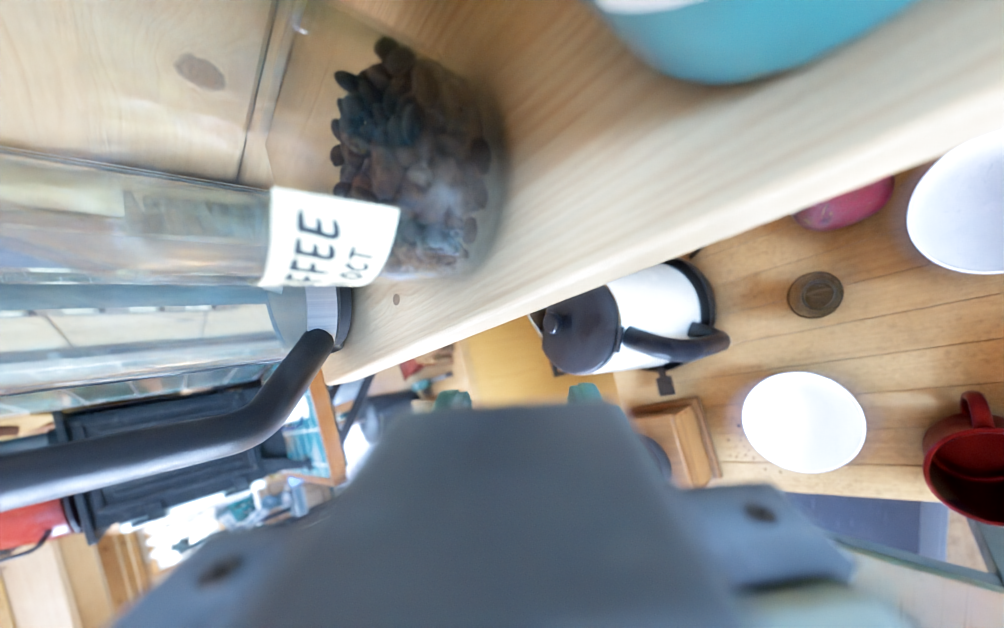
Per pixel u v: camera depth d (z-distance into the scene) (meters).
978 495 0.345
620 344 0.365
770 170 0.073
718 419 0.530
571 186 0.104
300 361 0.180
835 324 0.425
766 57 0.060
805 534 0.053
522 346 1.170
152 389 1.058
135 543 4.089
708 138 0.079
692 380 0.545
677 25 0.055
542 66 0.103
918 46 0.057
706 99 0.078
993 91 0.053
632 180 0.092
